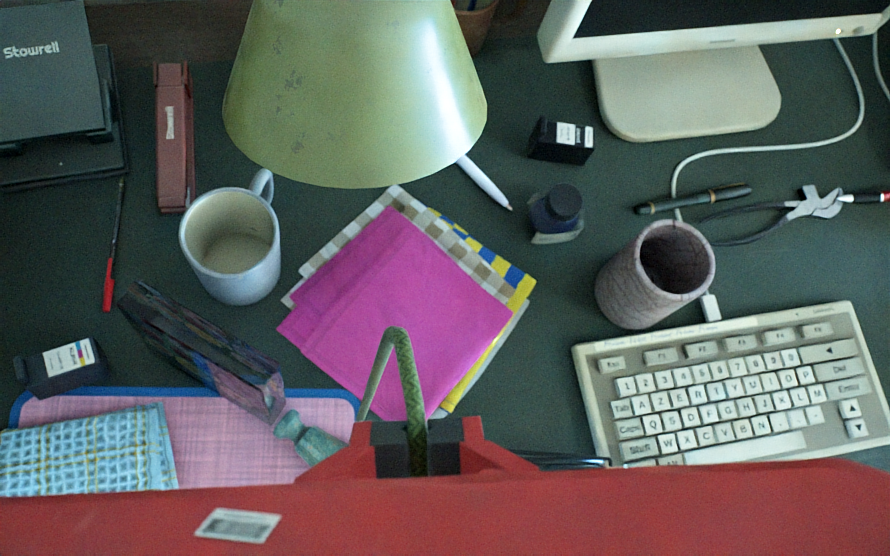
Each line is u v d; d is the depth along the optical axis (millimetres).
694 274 705
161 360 690
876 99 895
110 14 791
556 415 725
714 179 830
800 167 851
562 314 758
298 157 405
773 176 842
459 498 153
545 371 737
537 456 711
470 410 715
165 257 720
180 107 723
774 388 739
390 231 746
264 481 668
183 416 675
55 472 627
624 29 727
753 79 860
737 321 763
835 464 160
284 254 737
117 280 707
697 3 708
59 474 627
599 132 829
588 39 728
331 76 384
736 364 741
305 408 692
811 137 865
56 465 629
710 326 757
